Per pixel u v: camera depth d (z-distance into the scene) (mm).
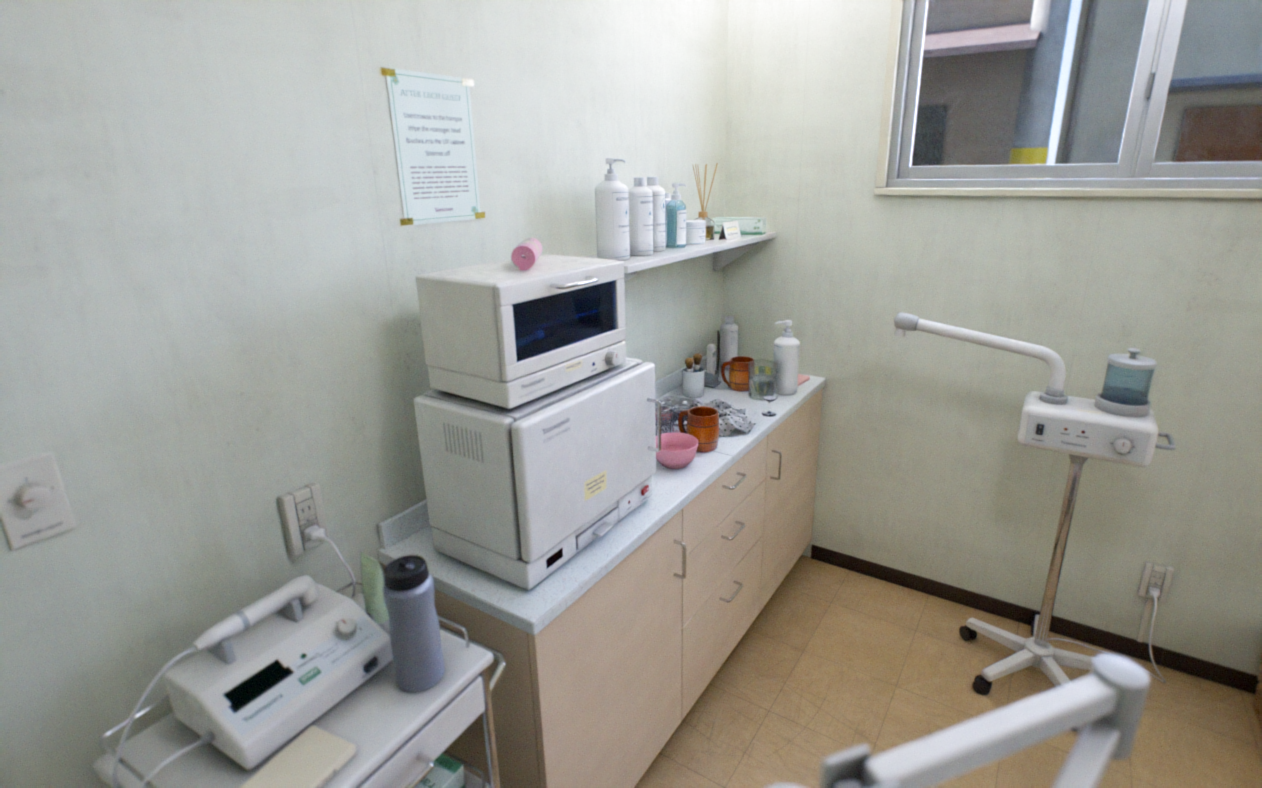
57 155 866
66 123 869
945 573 2440
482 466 1204
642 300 2138
